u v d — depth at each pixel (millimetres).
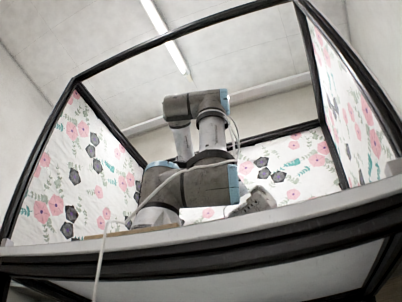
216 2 1981
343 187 995
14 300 1687
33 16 1974
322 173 1105
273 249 354
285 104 2493
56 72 2446
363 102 559
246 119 2569
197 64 2423
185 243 414
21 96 2344
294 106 2434
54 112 940
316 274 561
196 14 2064
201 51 2324
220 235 395
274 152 1277
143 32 2184
